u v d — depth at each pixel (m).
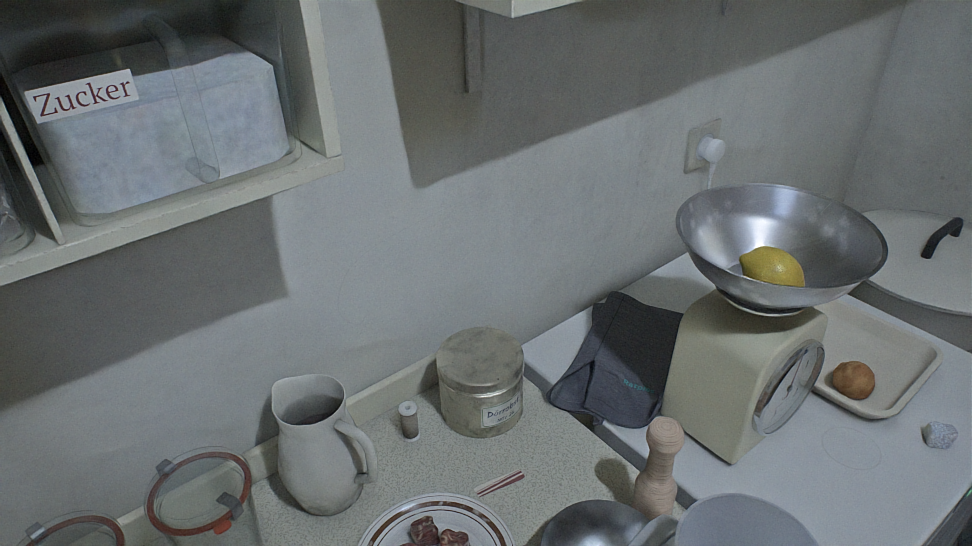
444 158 0.874
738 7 1.123
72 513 0.765
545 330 1.188
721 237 0.886
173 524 0.839
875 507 0.843
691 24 1.066
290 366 0.867
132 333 0.714
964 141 1.508
